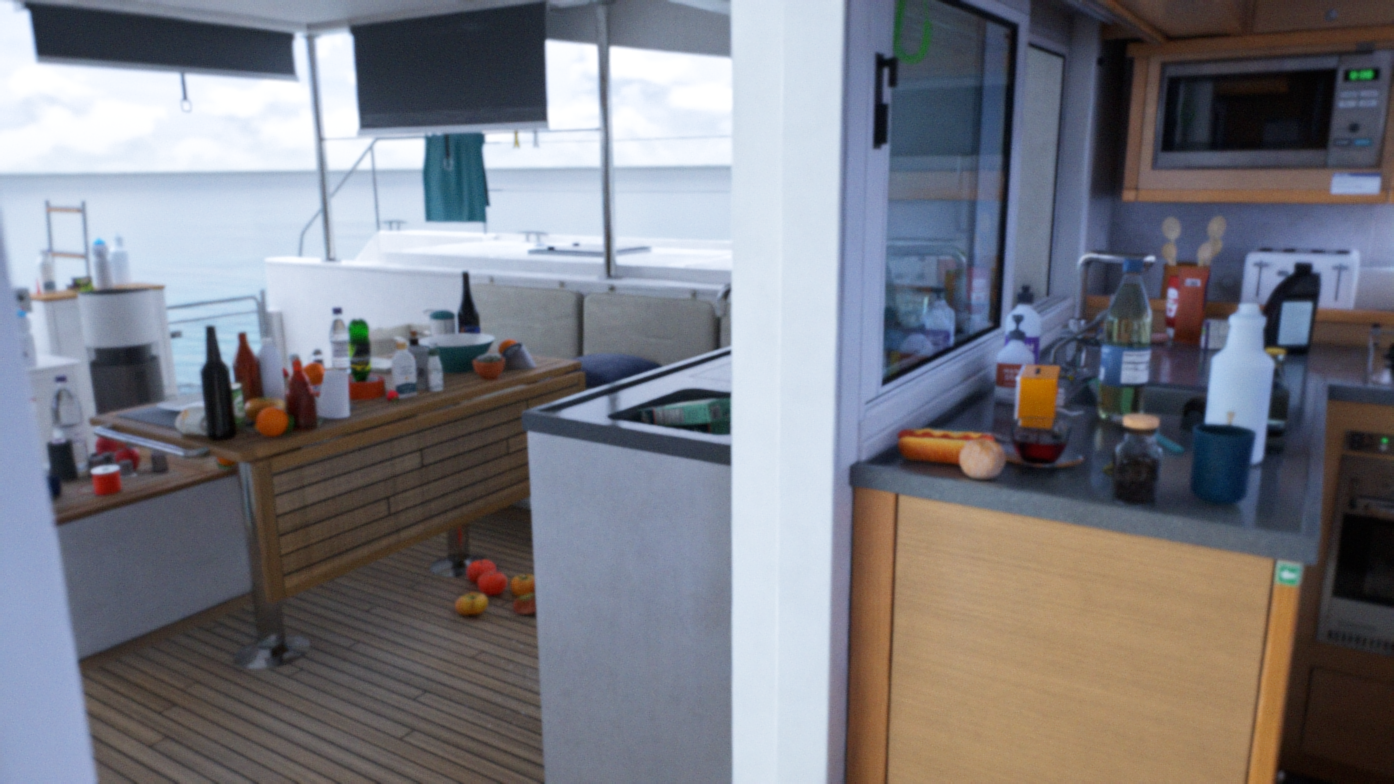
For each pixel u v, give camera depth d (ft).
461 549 11.537
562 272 15.368
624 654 6.297
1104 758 4.727
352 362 9.482
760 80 4.776
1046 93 9.210
